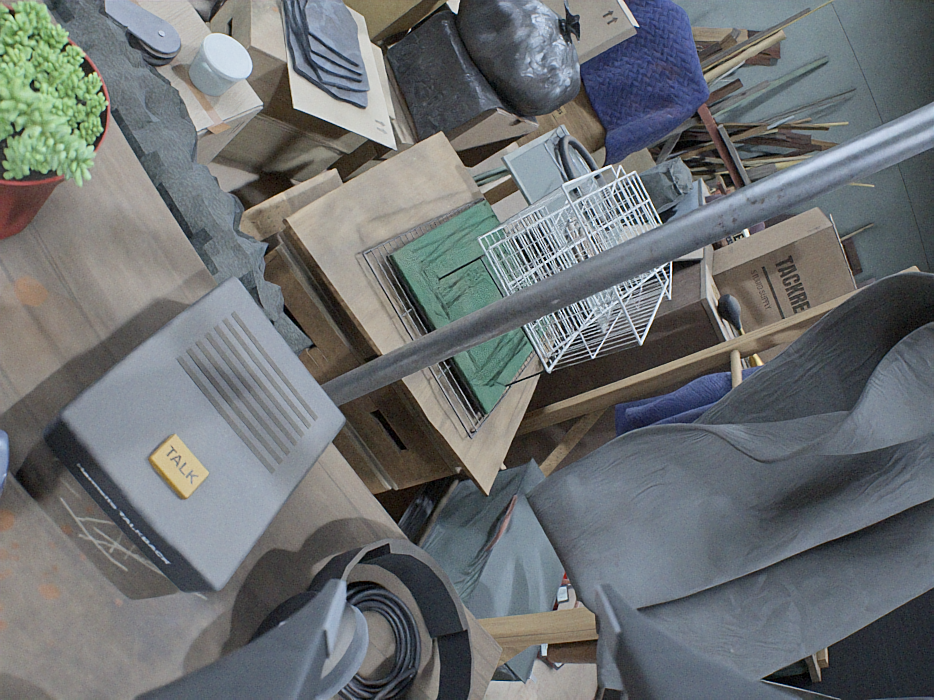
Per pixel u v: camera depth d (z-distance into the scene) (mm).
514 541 1384
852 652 2136
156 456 280
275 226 1163
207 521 296
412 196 1319
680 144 4126
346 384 710
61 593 256
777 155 3887
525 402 1407
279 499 340
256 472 334
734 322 1573
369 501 471
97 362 323
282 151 1630
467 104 1705
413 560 442
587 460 655
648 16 2817
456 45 1690
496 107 1694
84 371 314
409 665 426
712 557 574
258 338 369
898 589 467
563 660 962
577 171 1995
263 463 340
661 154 3767
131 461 272
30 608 239
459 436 1154
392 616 433
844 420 427
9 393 269
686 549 595
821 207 3933
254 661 120
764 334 1359
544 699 1875
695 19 3617
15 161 217
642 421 1456
